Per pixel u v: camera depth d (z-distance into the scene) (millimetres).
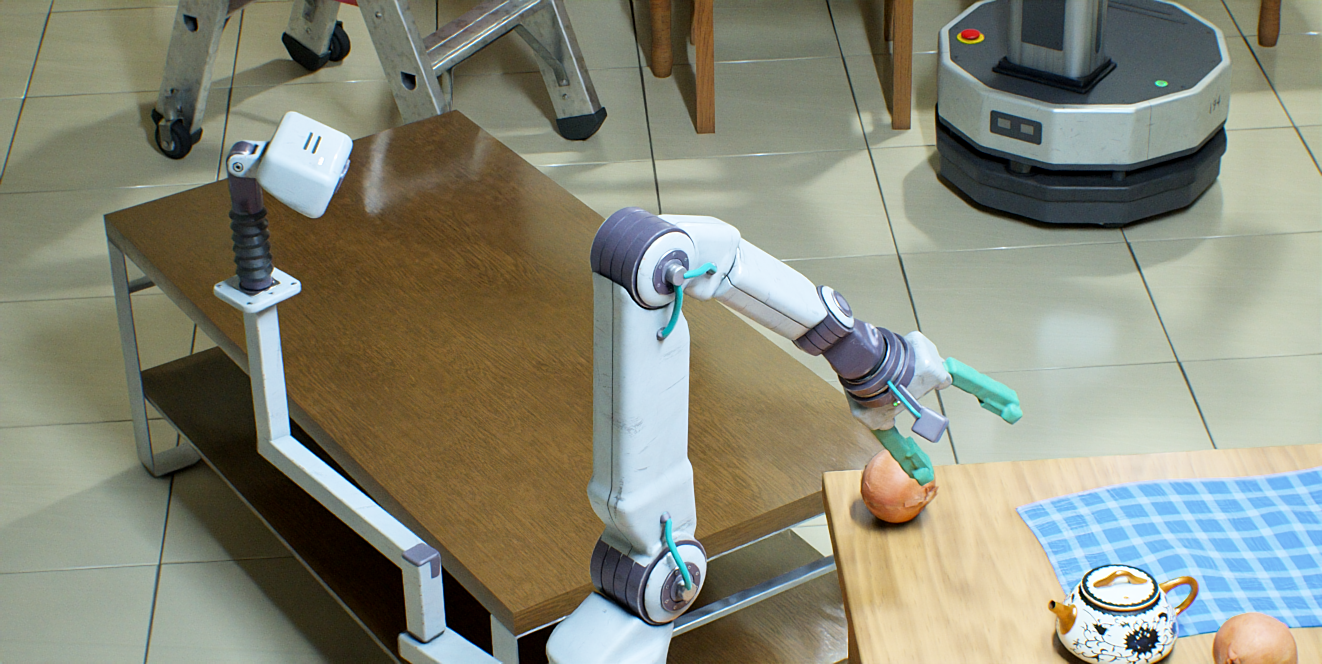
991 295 4784
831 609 3759
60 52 5702
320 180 2461
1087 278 4826
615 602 2390
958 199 5080
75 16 5851
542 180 4229
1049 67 4873
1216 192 5082
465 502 3497
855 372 2433
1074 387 4526
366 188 4219
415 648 2514
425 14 5823
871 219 5023
